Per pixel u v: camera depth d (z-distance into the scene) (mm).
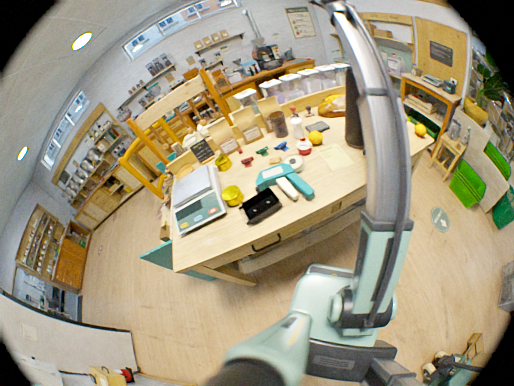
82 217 2795
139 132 708
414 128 495
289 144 720
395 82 1299
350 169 530
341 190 502
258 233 533
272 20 1590
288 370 86
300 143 616
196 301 1345
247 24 1613
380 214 229
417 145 449
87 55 757
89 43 562
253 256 1136
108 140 2395
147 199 2711
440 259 687
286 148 704
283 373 83
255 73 2130
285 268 1259
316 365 325
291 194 528
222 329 1124
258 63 2103
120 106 1975
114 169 2407
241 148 837
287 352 117
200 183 649
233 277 900
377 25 763
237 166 762
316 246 1261
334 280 479
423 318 544
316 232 1101
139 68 1681
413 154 442
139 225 2374
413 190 1098
